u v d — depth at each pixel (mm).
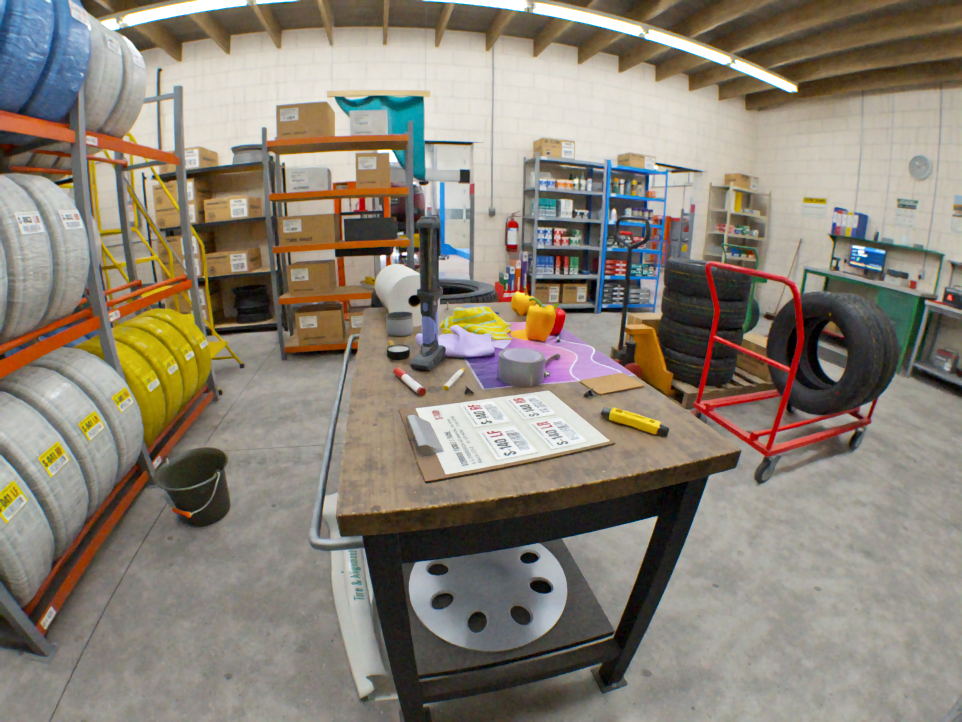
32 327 962
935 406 2326
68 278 1052
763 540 1338
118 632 895
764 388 2606
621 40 3834
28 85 731
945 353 2629
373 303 1845
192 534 1368
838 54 2788
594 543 1423
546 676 788
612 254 5267
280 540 1401
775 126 4682
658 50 3574
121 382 1375
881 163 3248
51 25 695
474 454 599
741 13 2414
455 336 1137
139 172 3661
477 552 634
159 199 3422
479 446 620
